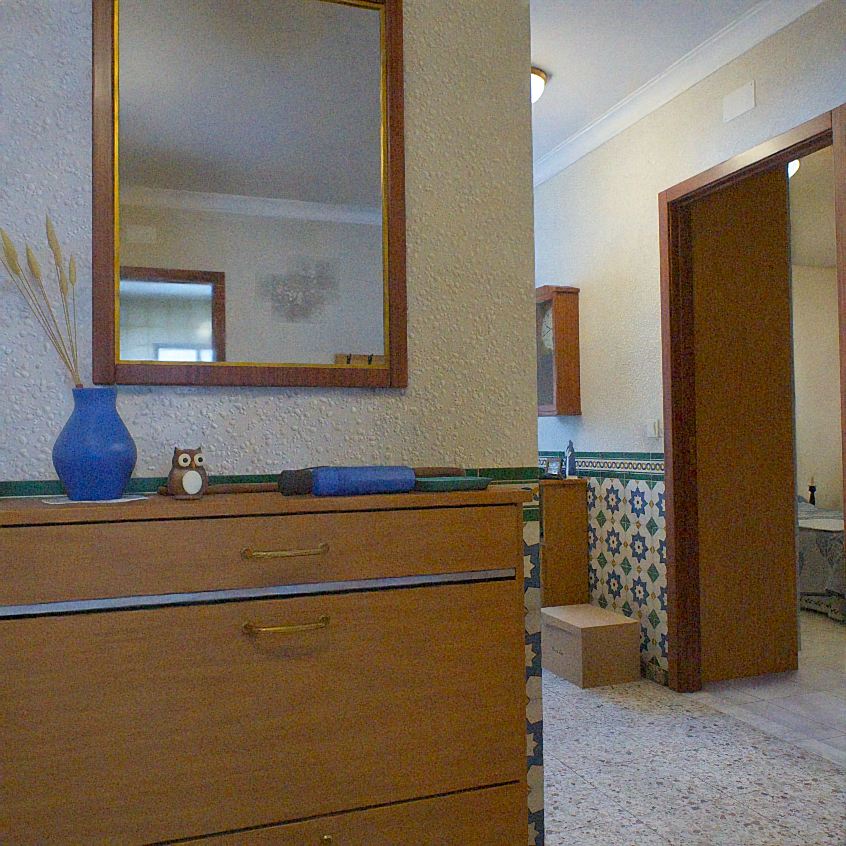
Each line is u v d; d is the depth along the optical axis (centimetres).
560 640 349.2
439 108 173.6
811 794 230.7
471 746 141.2
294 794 130.3
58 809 118.2
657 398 338.9
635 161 352.7
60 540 119.4
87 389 132.4
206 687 126.0
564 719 296.5
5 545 116.8
